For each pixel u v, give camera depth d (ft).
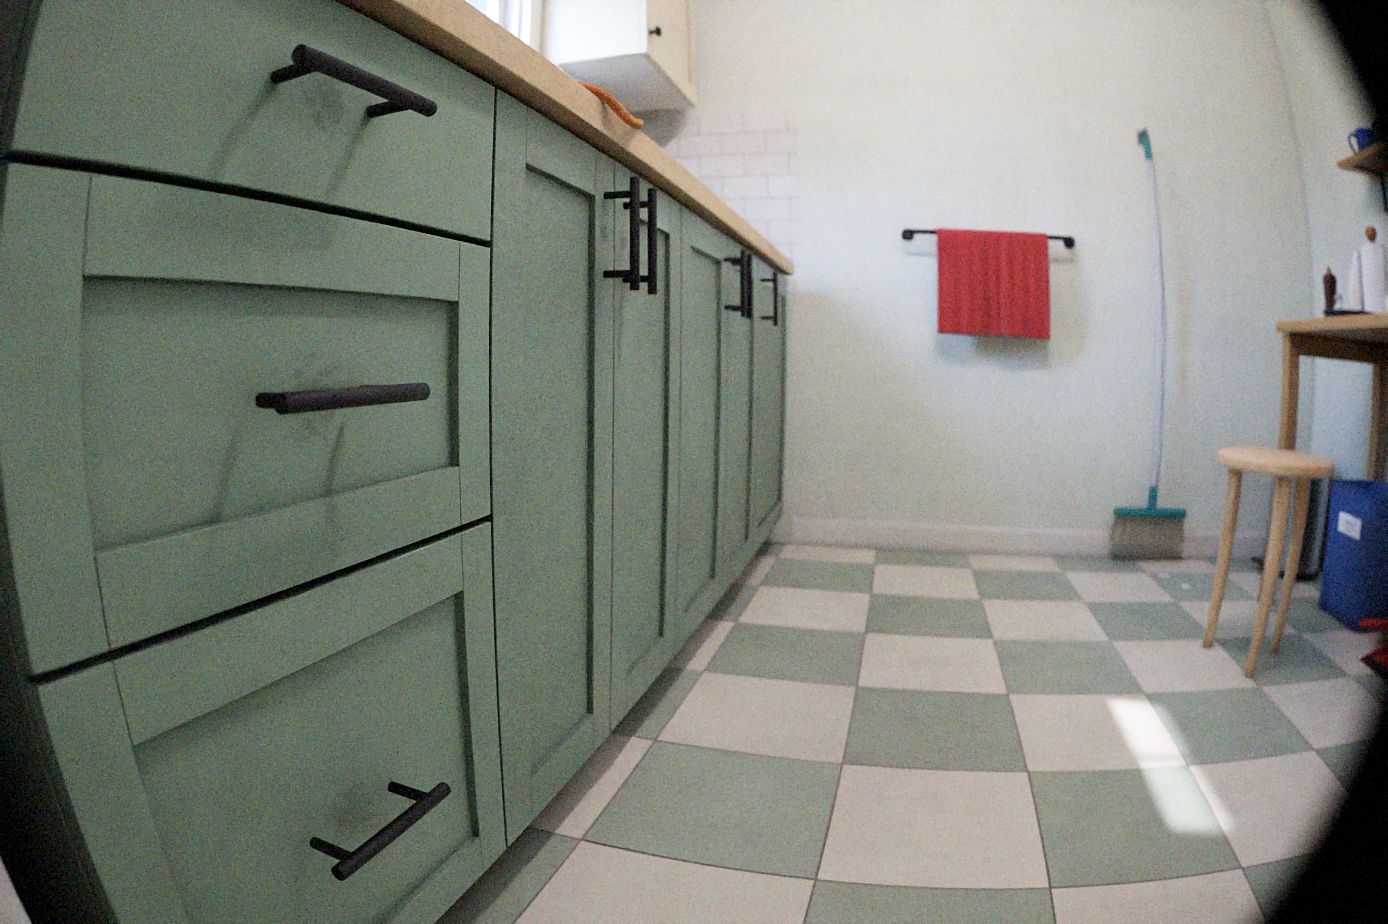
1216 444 6.172
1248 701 3.138
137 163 1.023
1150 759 2.891
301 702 1.487
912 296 7.443
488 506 2.194
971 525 7.382
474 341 2.086
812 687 4.433
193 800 1.166
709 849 2.811
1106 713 3.514
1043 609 5.455
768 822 2.990
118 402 1.065
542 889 2.550
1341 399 4.885
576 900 2.478
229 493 1.313
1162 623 4.722
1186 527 6.374
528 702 2.526
